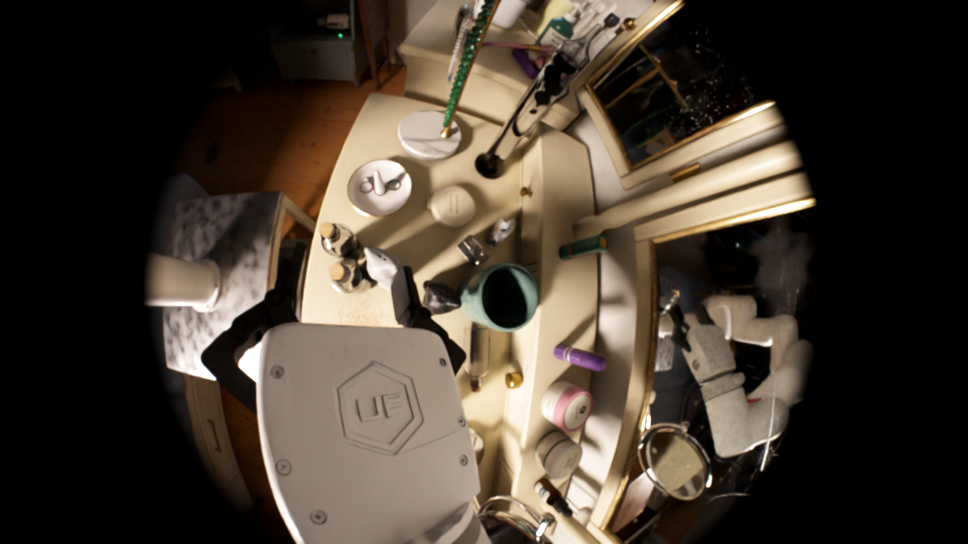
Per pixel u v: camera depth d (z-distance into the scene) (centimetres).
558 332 27.0
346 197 25.5
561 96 33.2
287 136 74.7
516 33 33.8
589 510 22.2
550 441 23.2
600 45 29.2
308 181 81.2
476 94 35.1
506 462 28.2
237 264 26.8
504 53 30.4
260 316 6.7
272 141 70.8
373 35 59.6
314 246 23.4
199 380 37.0
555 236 28.2
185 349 17.7
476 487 7.2
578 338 28.5
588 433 29.2
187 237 19.6
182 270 14.6
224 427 44.6
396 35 79.9
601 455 25.2
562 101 34.8
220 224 24.6
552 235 28.0
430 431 7.8
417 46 23.0
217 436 37.5
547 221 27.9
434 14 24.9
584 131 38.3
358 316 25.2
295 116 75.9
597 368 19.5
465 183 32.9
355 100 91.2
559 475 20.3
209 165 51.3
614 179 31.3
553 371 26.3
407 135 27.9
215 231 24.0
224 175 57.8
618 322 28.9
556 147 30.7
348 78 80.0
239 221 27.0
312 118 80.6
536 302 23.6
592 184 36.6
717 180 10.8
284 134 73.8
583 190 32.0
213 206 23.4
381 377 8.1
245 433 53.2
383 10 52.9
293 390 5.2
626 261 28.8
